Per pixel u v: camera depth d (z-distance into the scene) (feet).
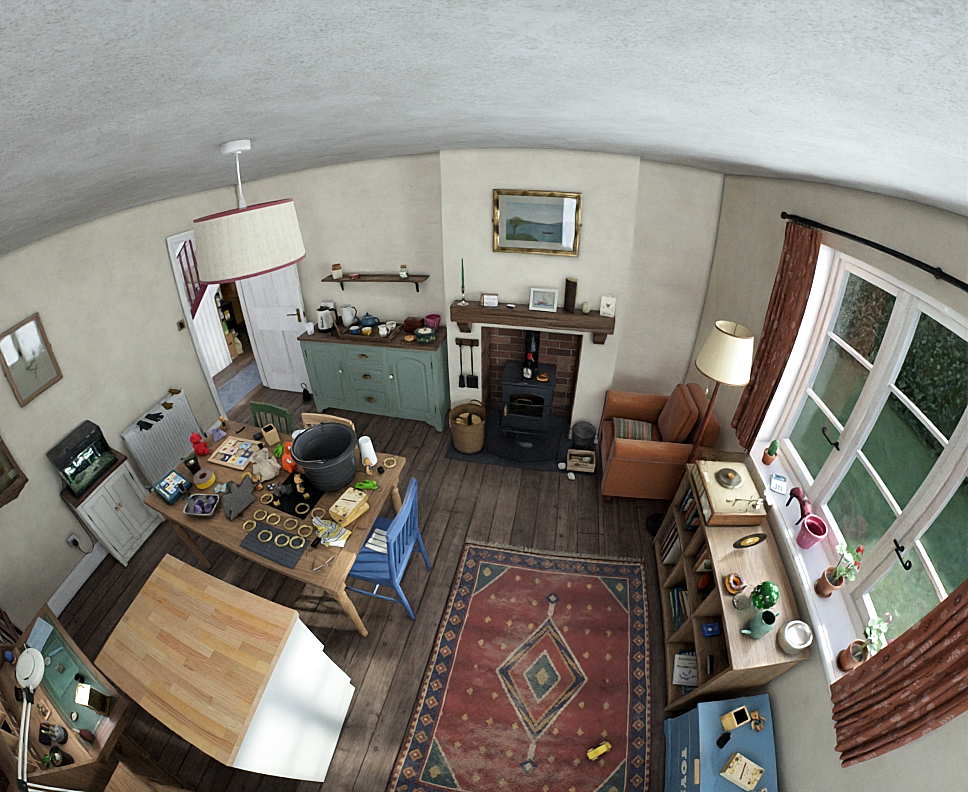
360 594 6.743
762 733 2.721
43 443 4.764
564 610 6.432
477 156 7.733
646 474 8.015
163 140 1.845
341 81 1.673
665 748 3.735
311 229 10.615
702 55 1.038
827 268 4.452
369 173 9.434
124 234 6.604
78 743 1.289
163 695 2.235
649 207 8.434
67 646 2.406
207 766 2.967
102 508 5.709
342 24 0.928
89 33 0.350
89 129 0.976
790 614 3.457
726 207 7.562
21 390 4.177
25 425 4.283
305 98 1.899
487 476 9.857
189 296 12.700
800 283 4.528
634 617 6.117
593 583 6.919
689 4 0.664
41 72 0.343
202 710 2.264
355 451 7.083
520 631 6.090
